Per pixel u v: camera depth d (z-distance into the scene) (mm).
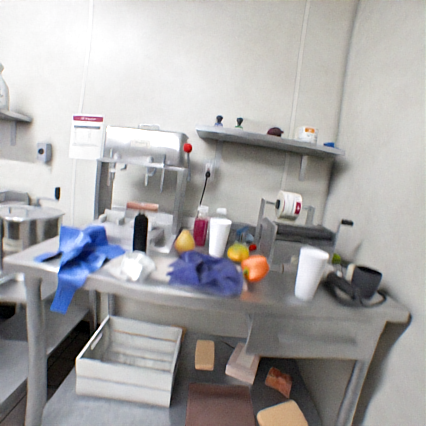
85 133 1196
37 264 558
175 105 1179
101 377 801
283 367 1114
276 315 574
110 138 943
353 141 1031
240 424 792
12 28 1105
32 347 632
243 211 1270
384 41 851
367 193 890
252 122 1193
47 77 1144
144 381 802
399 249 677
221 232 827
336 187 1163
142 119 1190
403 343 605
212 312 1371
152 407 817
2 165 1225
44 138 1201
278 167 1231
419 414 552
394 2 836
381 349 676
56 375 1073
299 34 1110
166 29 1108
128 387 808
